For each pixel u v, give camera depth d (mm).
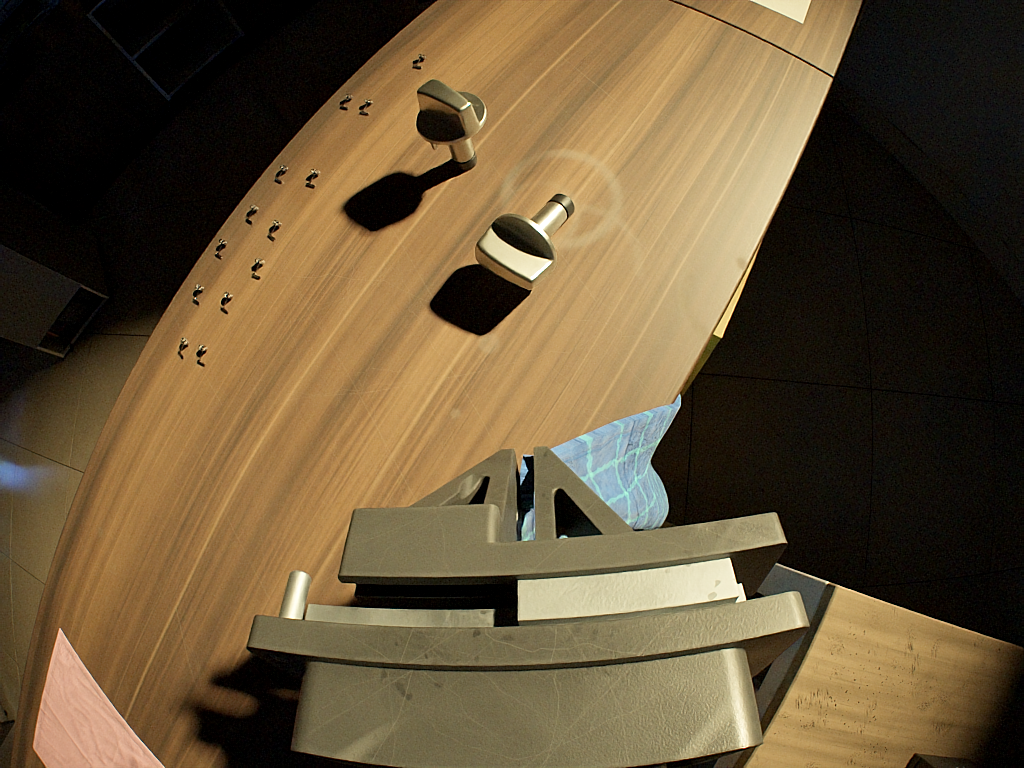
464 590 91
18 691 1253
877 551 1113
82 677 245
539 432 254
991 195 1077
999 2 597
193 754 228
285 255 296
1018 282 1157
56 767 225
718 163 278
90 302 1514
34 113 1144
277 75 1745
